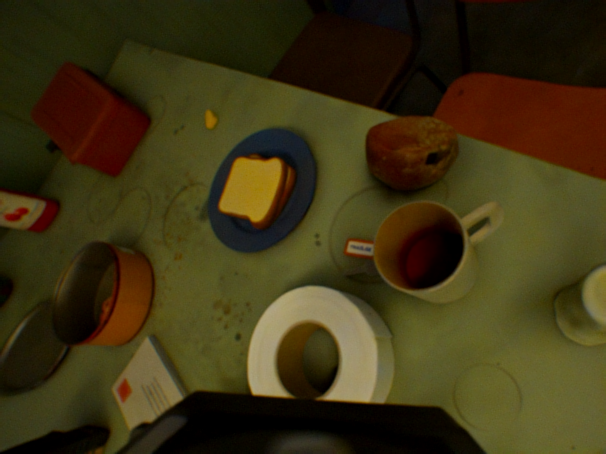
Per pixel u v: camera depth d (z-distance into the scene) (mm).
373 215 436
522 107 680
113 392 568
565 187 349
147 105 743
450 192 400
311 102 530
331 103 512
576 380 306
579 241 332
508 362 334
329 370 412
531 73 1148
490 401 332
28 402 650
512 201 368
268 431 52
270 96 573
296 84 972
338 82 906
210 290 526
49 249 775
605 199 330
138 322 563
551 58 1131
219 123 615
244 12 1066
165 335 545
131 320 551
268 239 480
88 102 678
